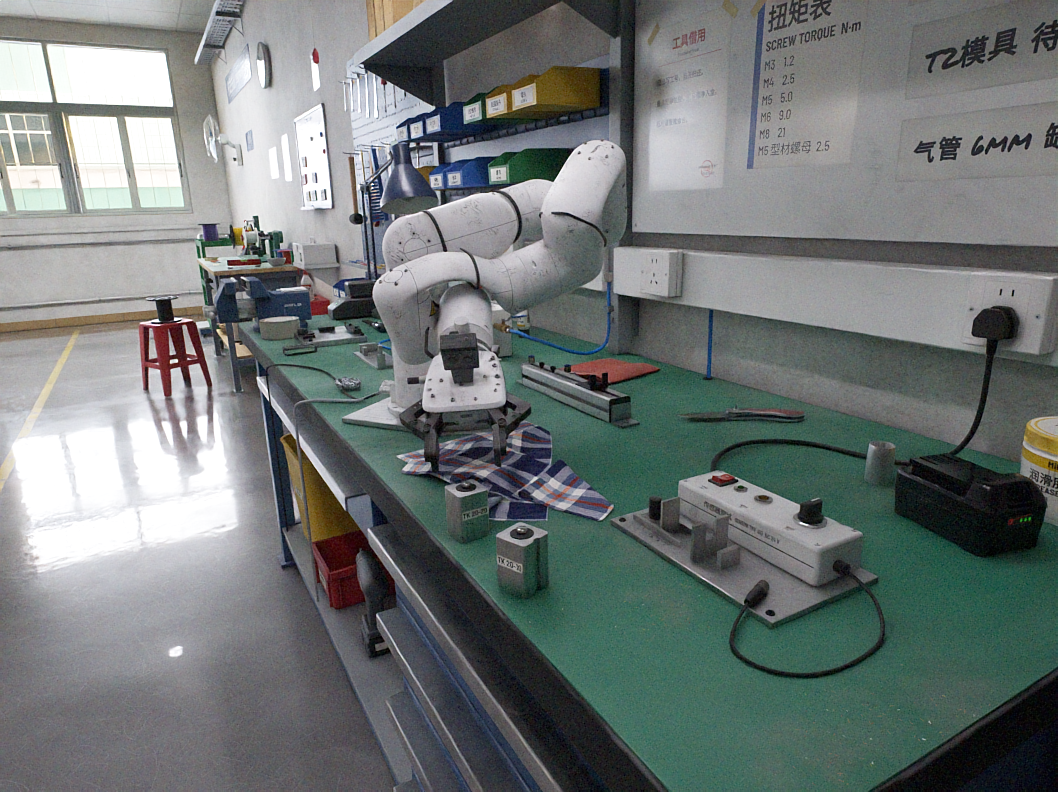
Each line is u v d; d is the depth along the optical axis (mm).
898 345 1006
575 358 1509
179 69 7358
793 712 457
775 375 1218
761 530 632
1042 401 851
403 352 954
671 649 524
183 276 7825
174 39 7276
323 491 1971
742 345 1276
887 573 620
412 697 969
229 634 1924
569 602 589
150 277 7667
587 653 522
